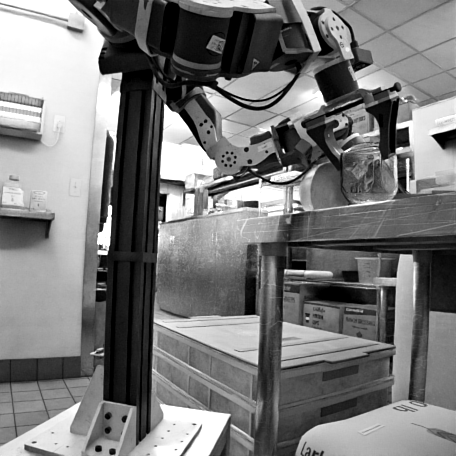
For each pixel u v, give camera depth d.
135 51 0.572
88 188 2.413
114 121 6.456
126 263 0.593
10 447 0.533
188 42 0.388
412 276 1.404
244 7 0.386
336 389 0.856
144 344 0.600
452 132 2.438
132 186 0.602
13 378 2.095
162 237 5.804
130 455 0.534
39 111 2.194
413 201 0.385
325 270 3.572
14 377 2.098
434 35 3.490
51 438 0.563
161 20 0.396
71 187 2.350
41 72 2.276
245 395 0.815
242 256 3.936
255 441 0.624
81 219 2.380
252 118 6.134
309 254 3.772
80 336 2.335
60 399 1.907
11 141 2.171
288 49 0.448
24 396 1.892
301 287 3.228
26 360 2.142
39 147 2.259
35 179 2.240
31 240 2.212
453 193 0.348
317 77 0.529
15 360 2.109
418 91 4.757
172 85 0.448
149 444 0.575
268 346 0.625
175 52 0.406
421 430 0.612
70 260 2.331
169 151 7.050
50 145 2.295
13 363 2.102
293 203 4.352
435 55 3.852
